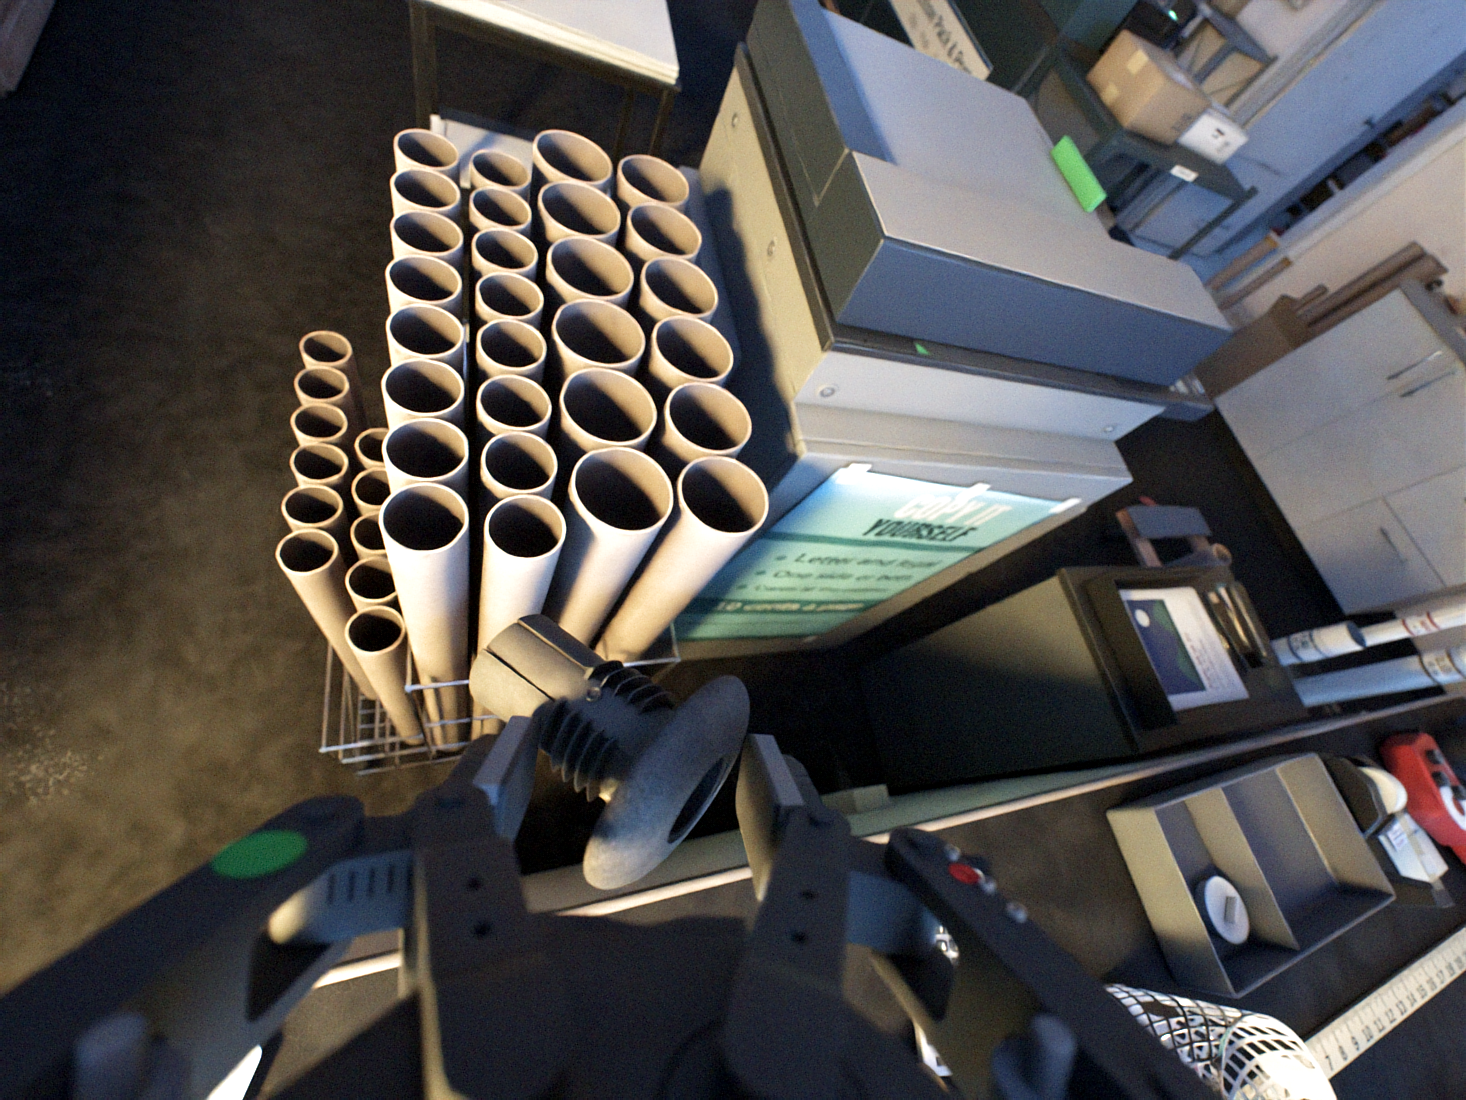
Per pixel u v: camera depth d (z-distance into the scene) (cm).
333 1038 31.7
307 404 72.1
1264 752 71.8
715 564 53.7
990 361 65.5
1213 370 322.5
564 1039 5.7
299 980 8.8
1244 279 335.5
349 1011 32.4
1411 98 361.3
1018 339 64.6
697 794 15.9
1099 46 182.4
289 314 146.0
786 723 148.3
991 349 65.1
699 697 13.7
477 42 222.2
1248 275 333.8
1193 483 282.5
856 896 11.0
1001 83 196.1
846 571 98.2
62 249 132.3
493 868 8.2
